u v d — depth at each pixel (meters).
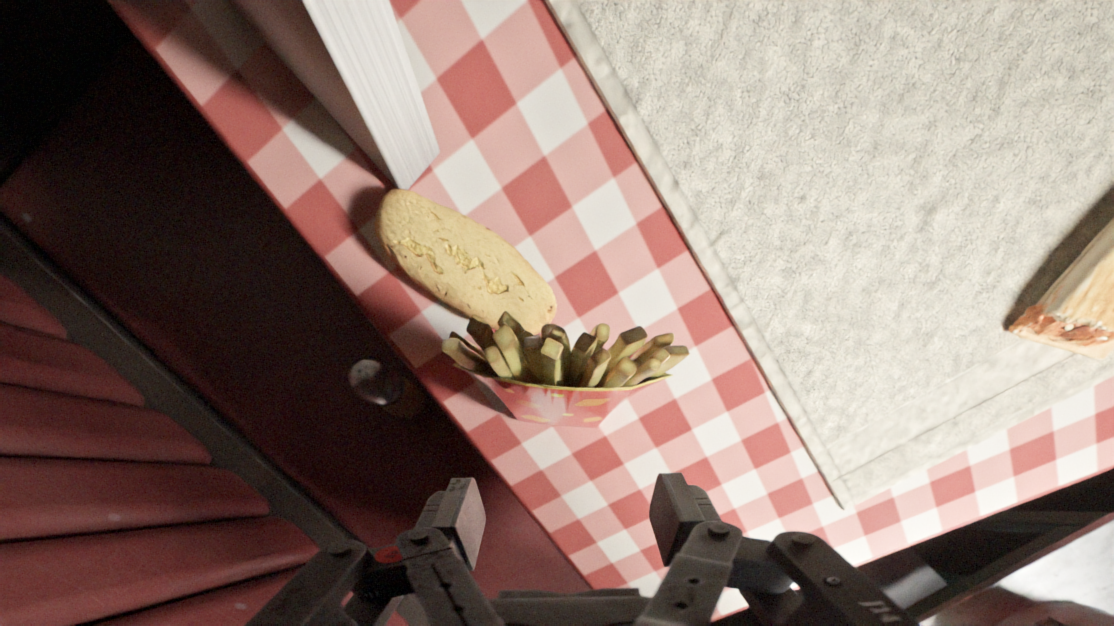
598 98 0.222
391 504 0.605
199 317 0.483
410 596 0.687
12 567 0.292
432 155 0.231
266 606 0.079
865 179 0.236
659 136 0.227
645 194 0.242
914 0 0.202
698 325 0.277
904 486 0.335
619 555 0.369
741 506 0.345
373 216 0.248
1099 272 0.244
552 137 0.230
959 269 0.258
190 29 0.210
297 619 0.076
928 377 0.290
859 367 0.287
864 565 0.800
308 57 0.185
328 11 0.155
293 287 0.468
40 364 0.394
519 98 0.222
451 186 0.241
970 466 0.327
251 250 0.451
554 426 0.311
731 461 0.325
